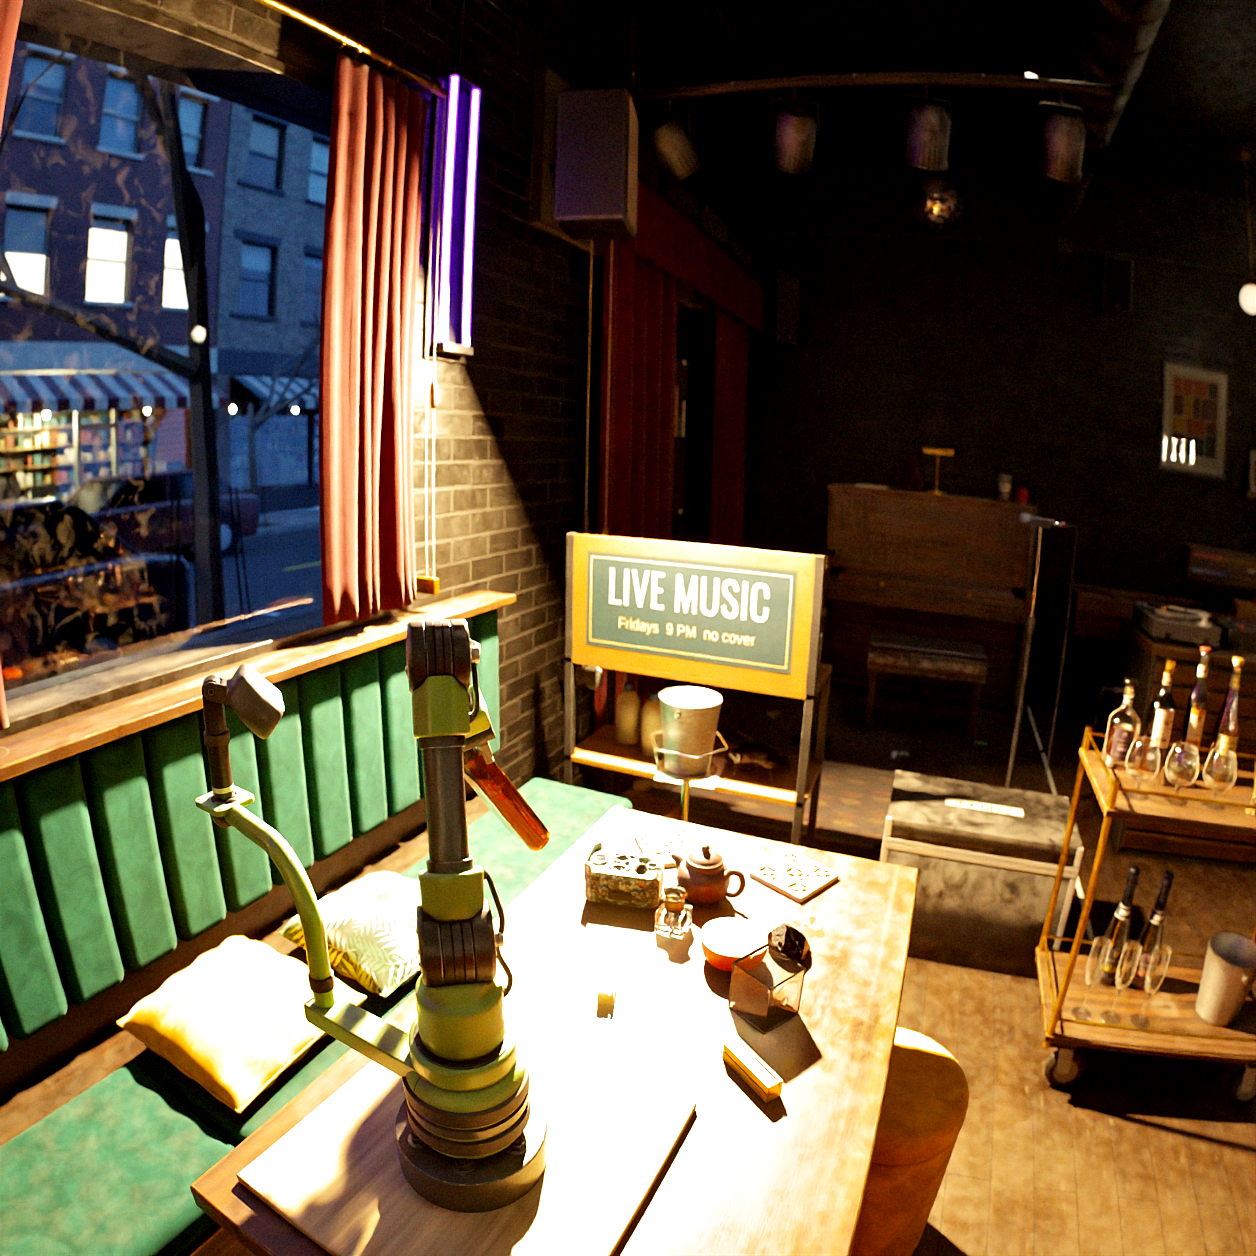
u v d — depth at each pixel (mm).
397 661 2106
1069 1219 1306
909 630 5153
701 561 2477
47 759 1106
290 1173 712
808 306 5349
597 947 1215
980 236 4696
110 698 1362
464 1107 691
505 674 2859
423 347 2190
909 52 3268
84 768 1243
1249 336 3930
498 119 2344
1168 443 4366
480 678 2515
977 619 4929
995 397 4891
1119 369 4445
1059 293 4532
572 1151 794
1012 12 2645
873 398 5279
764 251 5404
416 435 2226
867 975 1131
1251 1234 1087
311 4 1513
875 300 5128
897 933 1239
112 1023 1347
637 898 1306
